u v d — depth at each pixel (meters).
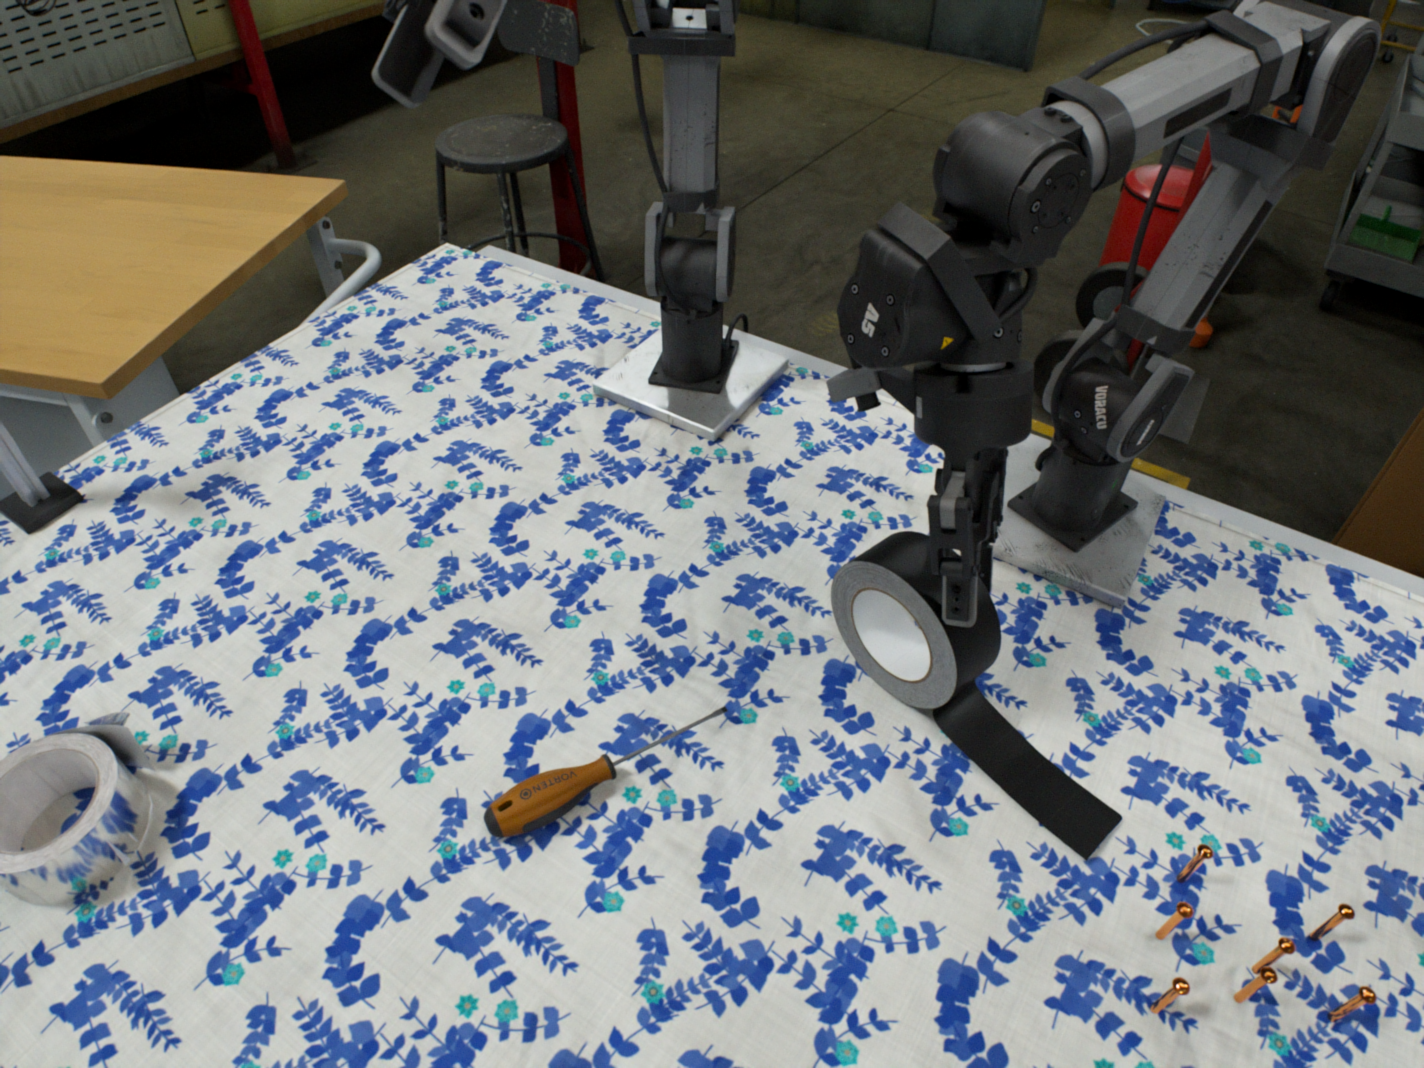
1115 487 0.811
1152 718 0.683
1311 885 0.585
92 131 3.987
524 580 0.780
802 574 0.788
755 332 2.734
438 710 0.684
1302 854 0.602
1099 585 0.760
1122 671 0.715
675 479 0.876
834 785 0.642
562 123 2.504
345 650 0.724
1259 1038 0.517
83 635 0.731
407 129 3.920
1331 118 0.575
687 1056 0.514
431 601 0.762
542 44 2.329
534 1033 0.522
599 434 0.925
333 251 1.601
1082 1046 0.517
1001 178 0.474
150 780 0.636
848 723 0.679
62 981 0.533
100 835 0.563
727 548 0.810
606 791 0.637
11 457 0.795
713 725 0.677
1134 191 2.617
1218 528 0.833
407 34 0.357
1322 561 0.803
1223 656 0.725
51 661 0.711
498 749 0.661
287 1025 0.521
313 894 0.580
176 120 4.057
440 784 0.639
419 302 1.110
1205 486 2.251
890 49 4.786
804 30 5.020
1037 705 0.691
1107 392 0.711
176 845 0.601
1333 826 0.616
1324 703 0.691
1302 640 0.737
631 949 0.558
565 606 0.760
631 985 0.543
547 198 3.401
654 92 4.251
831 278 2.975
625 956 0.555
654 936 0.564
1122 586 0.760
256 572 0.784
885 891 0.586
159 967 0.542
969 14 4.570
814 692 0.699
